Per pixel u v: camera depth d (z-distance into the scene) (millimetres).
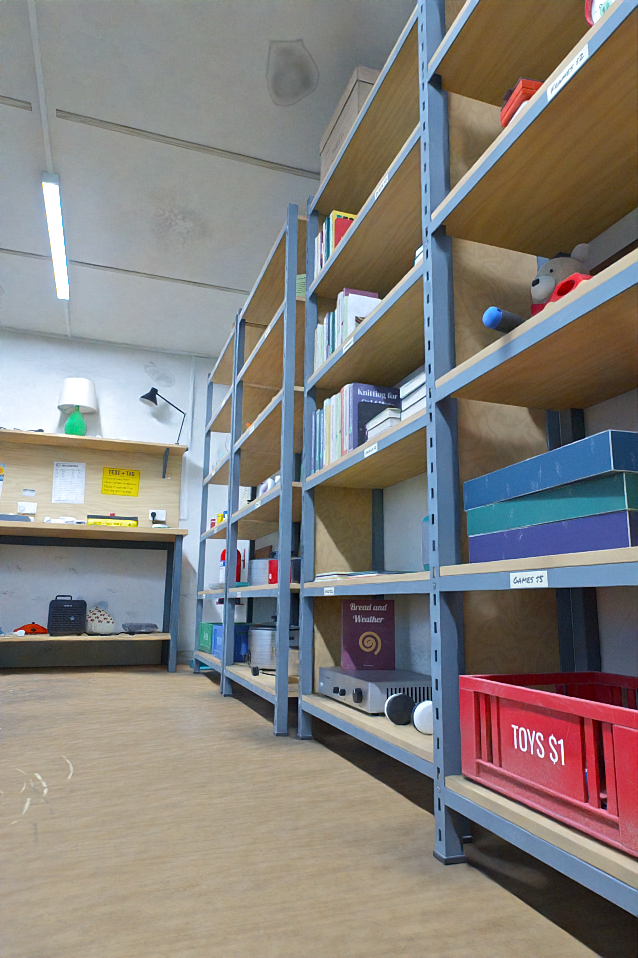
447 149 1437
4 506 4310
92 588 4422
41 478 4420
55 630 3915
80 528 3885
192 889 962
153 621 4519
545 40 1283
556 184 1173
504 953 794
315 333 2276
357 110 2027
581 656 1245
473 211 1256
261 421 2631
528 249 1388
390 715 1534
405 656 2032
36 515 4368
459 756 1106
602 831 782
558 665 1297
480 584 1026
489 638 1254
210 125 2592
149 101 2471
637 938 833
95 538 4403
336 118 2218
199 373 4958
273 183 2946
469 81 1385
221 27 2150
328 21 2124
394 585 1463
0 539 4229
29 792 1442
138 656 4445
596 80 940
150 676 3723
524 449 1364
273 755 1817
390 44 2209
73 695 2939
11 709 2543
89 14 2108
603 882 741
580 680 1174
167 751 1853
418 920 875
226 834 1193
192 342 4755
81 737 2032
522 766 936
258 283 2898
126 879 995
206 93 2430
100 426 4634
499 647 1258
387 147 2064
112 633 4280
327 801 1398
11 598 4242
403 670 1959
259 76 2349
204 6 2075
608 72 926
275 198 3055
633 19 842
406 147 1580
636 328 947
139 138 2669
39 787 1482
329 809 1344
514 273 1442
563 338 985
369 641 1967
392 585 1473
